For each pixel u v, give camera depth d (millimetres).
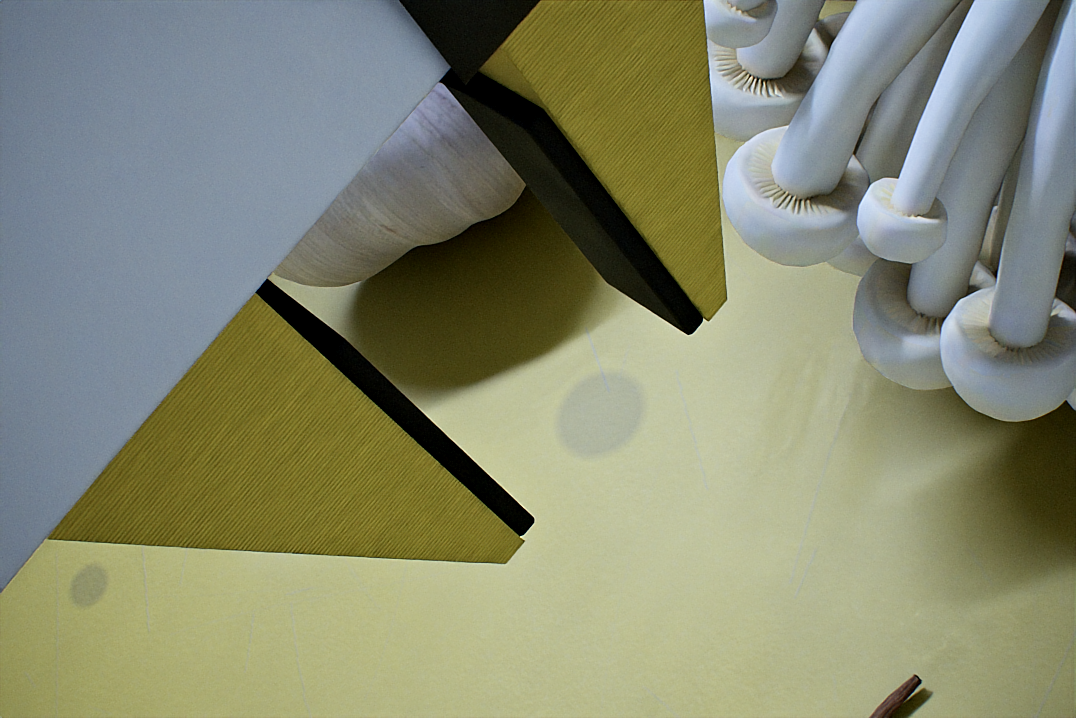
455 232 288
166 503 141
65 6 89
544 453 279
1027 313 208
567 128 150
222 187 100
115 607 299
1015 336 211
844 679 243
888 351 228
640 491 269
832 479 257
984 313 216
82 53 90
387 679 272
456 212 282
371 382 150
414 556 162
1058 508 241
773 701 246
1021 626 236
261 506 147
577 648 261
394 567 280
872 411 259
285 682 279
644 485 269
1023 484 245
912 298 230
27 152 91
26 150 91
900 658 241
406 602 277
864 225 204
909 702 238
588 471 274
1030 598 237
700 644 254
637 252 163
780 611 251
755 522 259
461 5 103
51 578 308
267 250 103
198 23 94
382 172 275
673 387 275
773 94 235
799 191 224
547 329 289
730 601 255
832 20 256
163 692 287
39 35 89
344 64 101
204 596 293
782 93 235
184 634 291
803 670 246
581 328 286
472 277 300
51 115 91
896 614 244
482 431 285
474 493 164
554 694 260
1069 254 243
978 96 196
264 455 145
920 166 200
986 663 236
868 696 241
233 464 143
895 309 230
